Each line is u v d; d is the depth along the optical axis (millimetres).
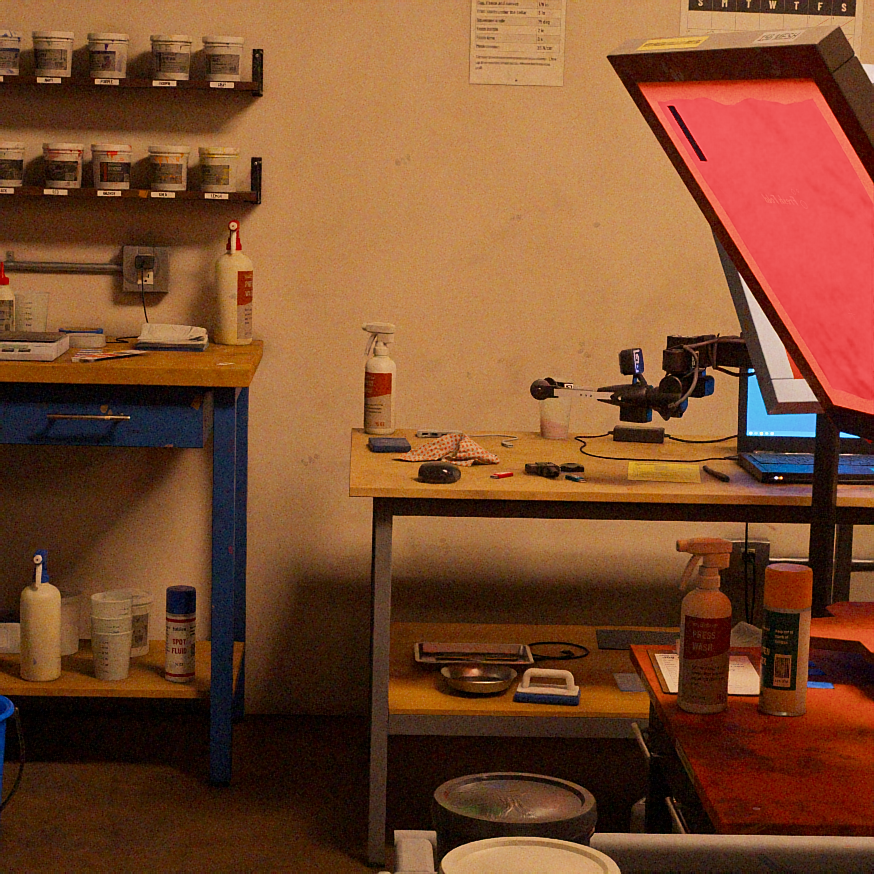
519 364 4848
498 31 4732
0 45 4581
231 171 4642
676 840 1651
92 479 4855
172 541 4883
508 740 4790
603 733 3923
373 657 3883
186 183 4696
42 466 4847
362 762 4594
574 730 3920
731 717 2806
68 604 4644
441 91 4750
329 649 4933
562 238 4808
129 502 4866
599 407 4869
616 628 4581
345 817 4224
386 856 4004
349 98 4745
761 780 2533
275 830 4135
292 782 4441
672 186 4799
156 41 4597
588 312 4836
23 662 4441
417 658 4188
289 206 4777
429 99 4752
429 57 4738
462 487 3827
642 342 4850
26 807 4234
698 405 4876
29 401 4257
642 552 4924
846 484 3975
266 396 4840
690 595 2817
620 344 4849
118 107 4731
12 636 4663
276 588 4908
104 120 4734
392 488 3806
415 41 4731
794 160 2409
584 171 4787
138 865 3920
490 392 4856
